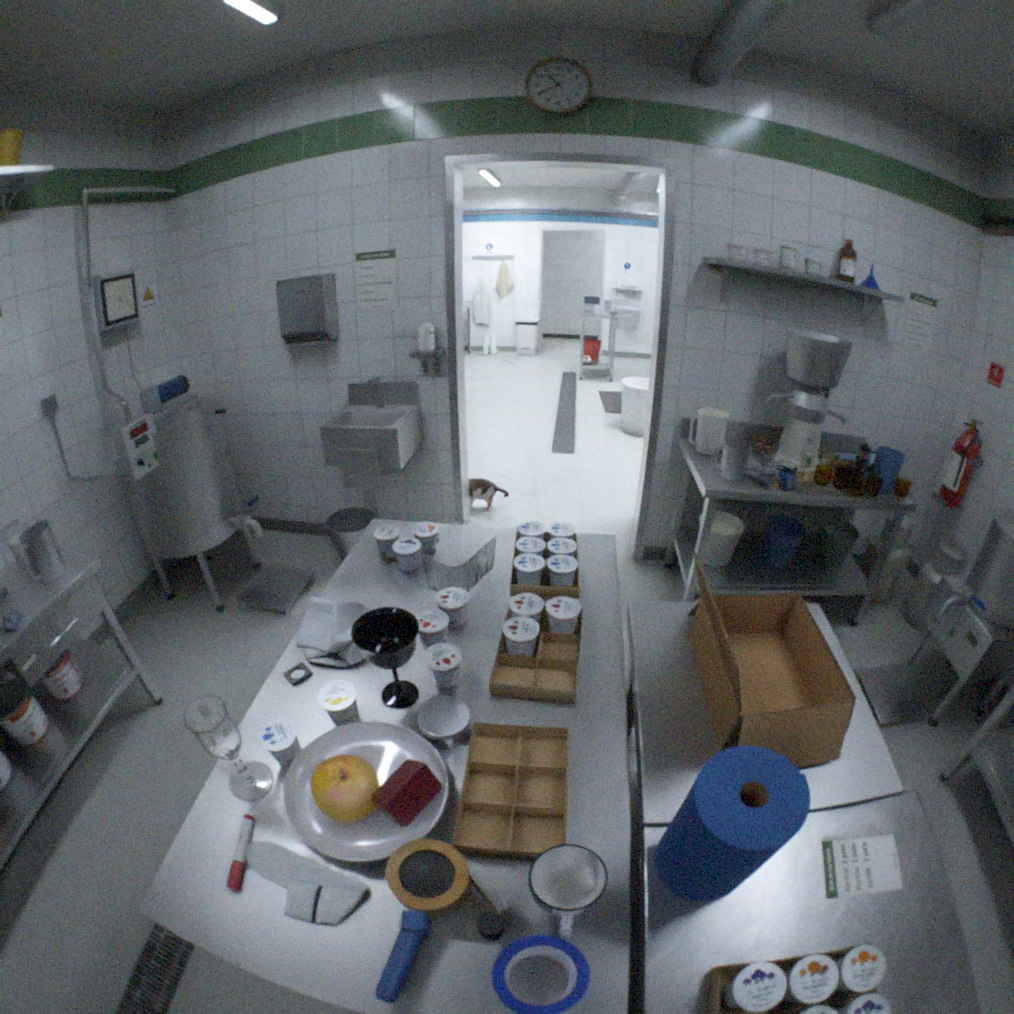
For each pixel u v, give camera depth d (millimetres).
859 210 1695
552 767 685
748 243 1893
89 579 1287
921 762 1325
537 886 504
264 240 2101
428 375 2383
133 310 1886
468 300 7647
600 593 1127
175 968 694
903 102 1334
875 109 1405
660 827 603
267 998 702
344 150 1861
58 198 1235
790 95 1488
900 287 1825
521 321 7348
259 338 2364
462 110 1743
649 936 444
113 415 1955
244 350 2403
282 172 1920
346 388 2458
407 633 818
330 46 1503
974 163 1366
